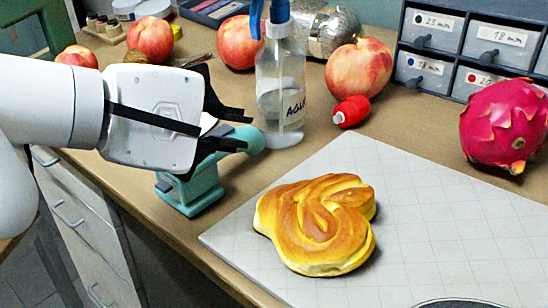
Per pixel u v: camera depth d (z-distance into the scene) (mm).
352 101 695
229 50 853
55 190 1225
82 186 1000
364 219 526
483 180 595
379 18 887
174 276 1154
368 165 640
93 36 1157
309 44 825
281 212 554
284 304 538
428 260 522
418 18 684
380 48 697
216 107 531
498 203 551
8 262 730
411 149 660
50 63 456
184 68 509
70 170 1008
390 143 677
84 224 1168
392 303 497
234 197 676
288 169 689
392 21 870
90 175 806
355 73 706
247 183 689
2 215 429
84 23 2496
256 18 588
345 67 706
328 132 724
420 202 578
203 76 518
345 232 510
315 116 757
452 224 546
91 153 831
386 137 687
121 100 477
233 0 1108
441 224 549
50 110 447
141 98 482
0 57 434
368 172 631
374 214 581
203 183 649
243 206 642
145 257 1063
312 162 668
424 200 578
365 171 633
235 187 689
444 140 657
